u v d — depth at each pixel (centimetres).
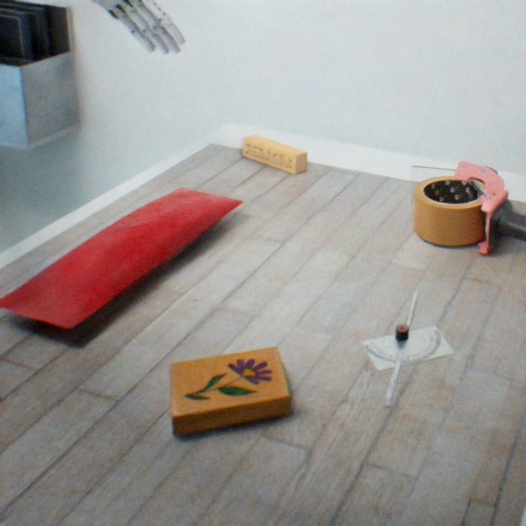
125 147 172.7
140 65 165.2
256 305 82.2
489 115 143.8
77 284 77.3
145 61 164.5
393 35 145.3
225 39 156.9
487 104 143.3
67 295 76.0
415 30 143.6
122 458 61.4
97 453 61.7
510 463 63.2
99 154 175.6
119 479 59.4
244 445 63.4
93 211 100.2
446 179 102.4
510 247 97.2
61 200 183.1
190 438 63.8
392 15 144.2
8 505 56.6
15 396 67.2
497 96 142.2
